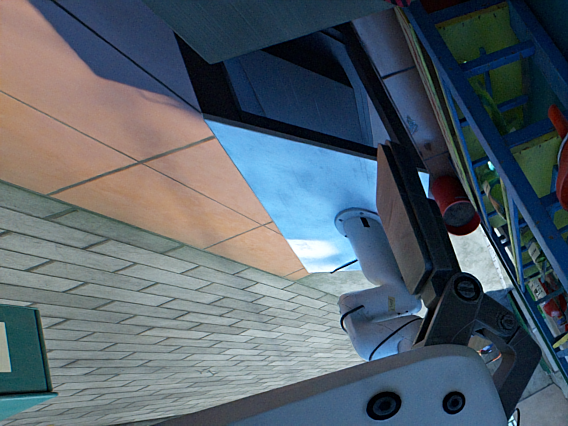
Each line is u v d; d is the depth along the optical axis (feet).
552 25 1.349
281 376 7.255
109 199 2.247
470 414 0.166
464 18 1.384
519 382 0.269
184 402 5.965
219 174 2.462
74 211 2.208
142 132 1.995
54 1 1.419
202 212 2.679
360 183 1.506
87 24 1.519
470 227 4.343
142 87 1.810
